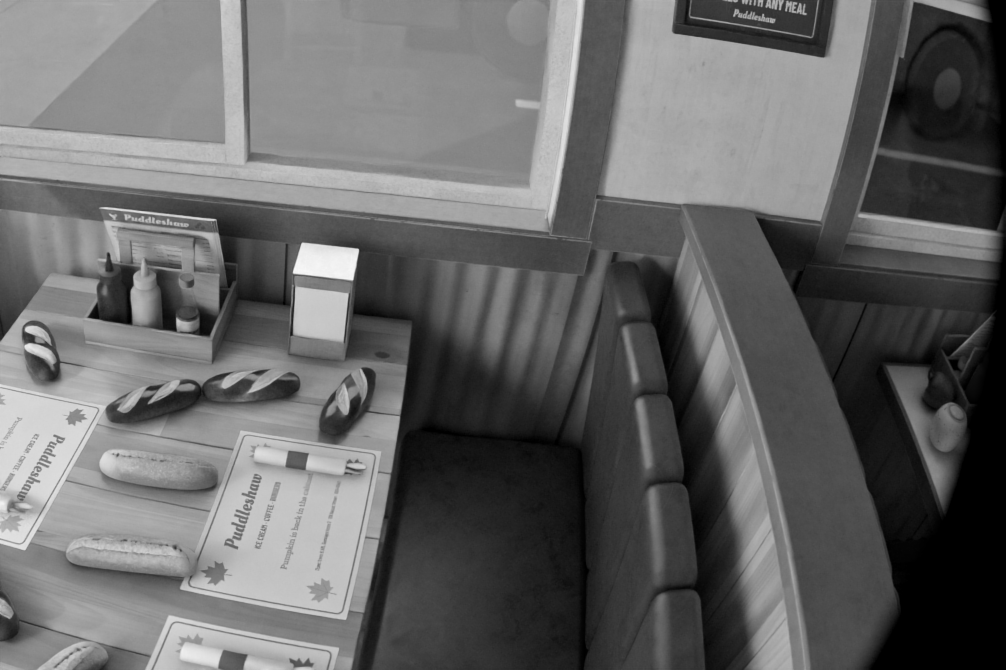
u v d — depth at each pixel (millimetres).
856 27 943
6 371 1623
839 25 962
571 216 1357
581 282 1413
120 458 1327
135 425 1451
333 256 1503
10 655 1055
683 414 1125
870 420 1178
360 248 1575
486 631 1209
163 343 1590
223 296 1681
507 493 1478
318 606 1057
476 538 1400
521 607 1232
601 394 1319
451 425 1685
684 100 1178
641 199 1294
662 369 1060
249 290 1749
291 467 1298
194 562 1141
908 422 949
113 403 1460
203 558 1172
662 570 764
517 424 1623
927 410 947
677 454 908
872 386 1150
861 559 538
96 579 1163
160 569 1140
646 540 831
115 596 1131
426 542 1422
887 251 1085
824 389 777
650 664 677
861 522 578
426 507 1499
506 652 1158
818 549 581
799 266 1159
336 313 1481
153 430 1434
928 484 816
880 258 1075
